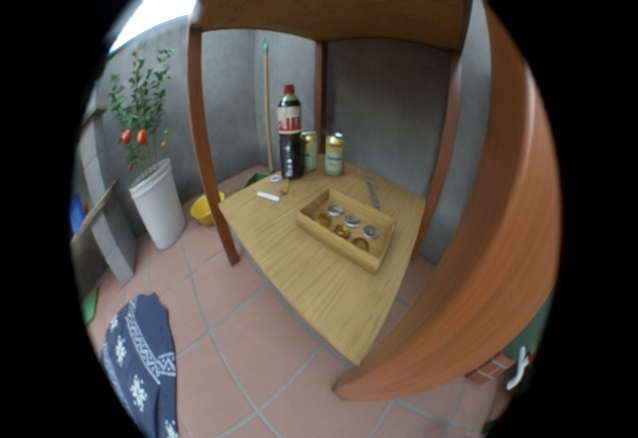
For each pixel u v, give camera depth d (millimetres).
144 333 251
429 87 357
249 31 722
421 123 438
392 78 437
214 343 350
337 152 518
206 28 193
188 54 193
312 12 255
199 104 287
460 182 401
